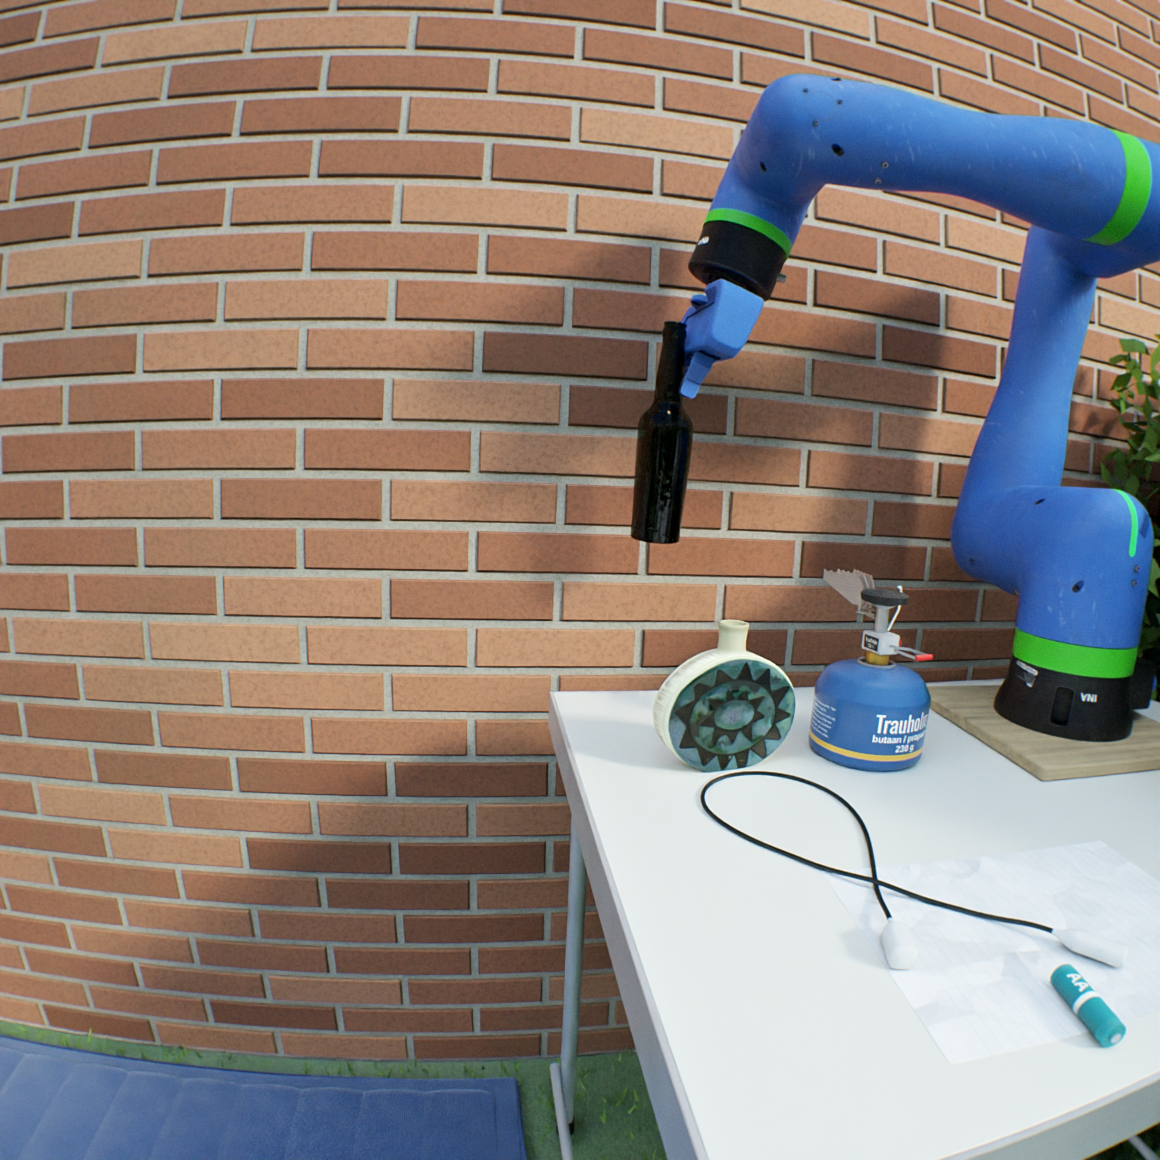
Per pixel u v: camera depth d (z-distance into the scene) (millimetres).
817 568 912
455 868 916
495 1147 794
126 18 662
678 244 819
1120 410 912
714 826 466
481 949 946
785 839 447
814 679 939
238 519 806
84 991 881
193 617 817
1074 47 829
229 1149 724
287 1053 938
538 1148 817
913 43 801
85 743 822
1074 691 586
